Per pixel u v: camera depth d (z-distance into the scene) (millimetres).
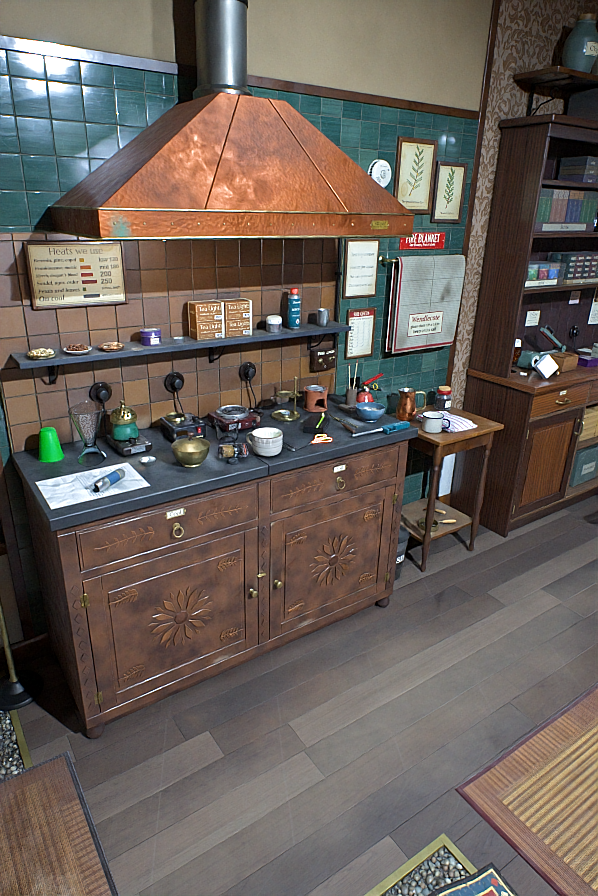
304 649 2457
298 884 1603
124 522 1791
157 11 1866
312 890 1589
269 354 2510
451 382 3285
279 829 1744
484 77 2689
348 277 2615
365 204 1960
